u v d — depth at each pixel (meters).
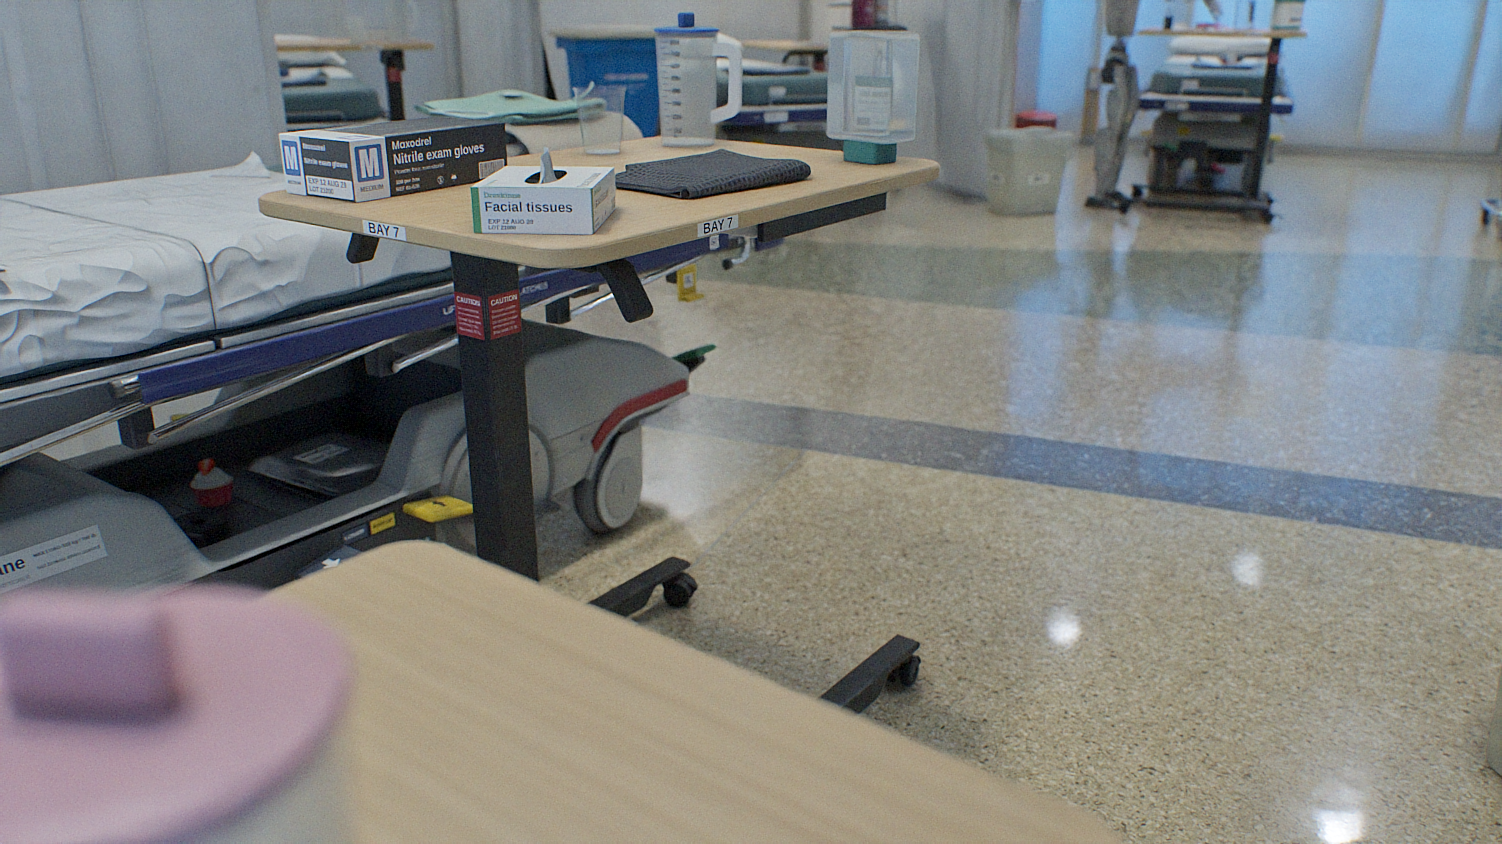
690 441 2.987
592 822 0.468
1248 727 1.838
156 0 2.618
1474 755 1.773
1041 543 2.445
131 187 2.042
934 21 6.578
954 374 3.511
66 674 0.233
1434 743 1.801
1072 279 4.662
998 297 4.387
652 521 2.539
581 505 2.389
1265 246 5.272
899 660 1.879
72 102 2.522
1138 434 3.044
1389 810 1.654
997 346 3.787
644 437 3.012
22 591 1.539
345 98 4.956
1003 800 0.481
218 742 0.228
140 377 1.501
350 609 0.627
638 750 0.512
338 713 0.243
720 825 0.466
